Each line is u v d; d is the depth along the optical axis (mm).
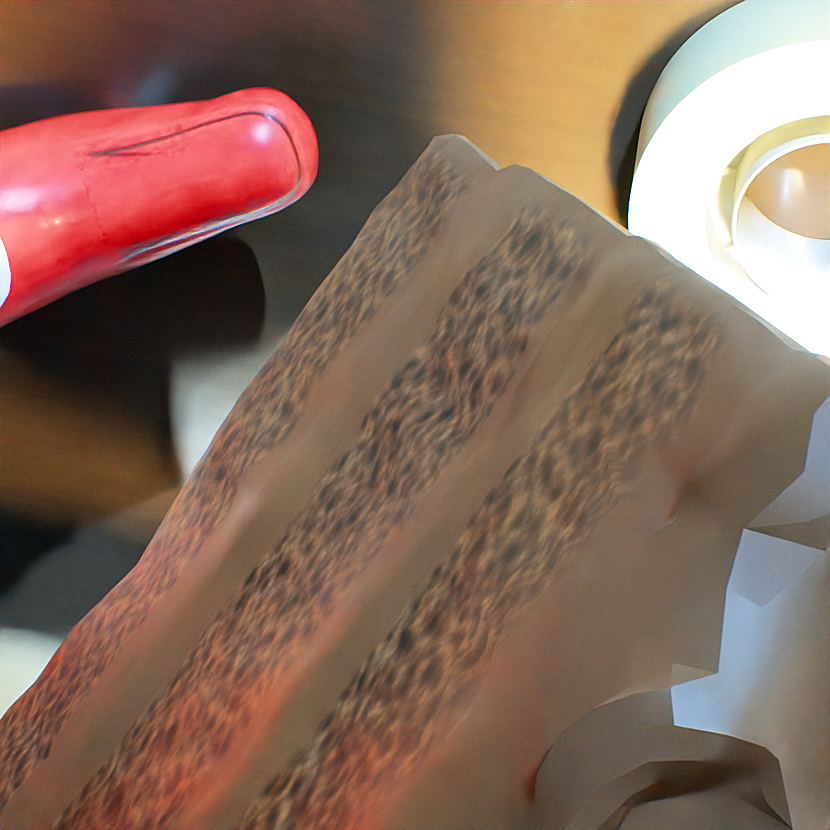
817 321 261
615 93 263
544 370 92
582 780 70
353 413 110
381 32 263
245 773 94
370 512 101
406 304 112
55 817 114
